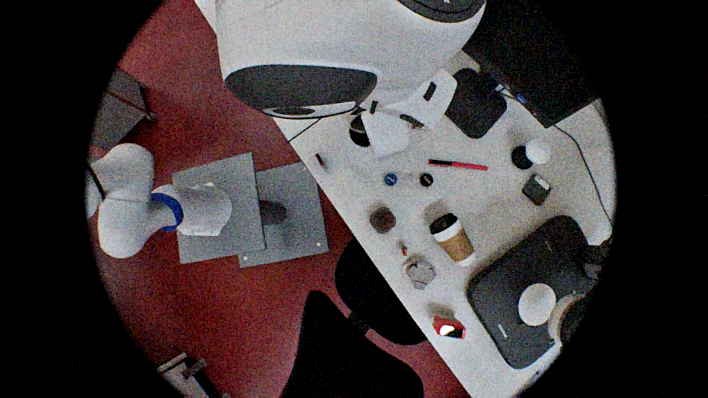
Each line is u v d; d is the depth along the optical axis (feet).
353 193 1.794
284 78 0.439
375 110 0.866
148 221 1.531
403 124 0.989
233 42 0.415
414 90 0.713
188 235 2.542
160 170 4.715
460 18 0.334
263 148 4.551
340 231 4.205
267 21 0.387
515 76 1.218
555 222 1.531
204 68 4.964
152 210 1.597
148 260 4.468
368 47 0.401
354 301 2.583
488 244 1.656
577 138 1.691
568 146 1.691
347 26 0.367
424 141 1.800
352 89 0.489
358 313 2.567
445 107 0.831
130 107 4.190
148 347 4.212
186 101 4.886
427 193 1.745
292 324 4.056
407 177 1.775
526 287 1.500
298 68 0.430
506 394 1.474
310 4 0.358
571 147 1.687
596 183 1.627
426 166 1.773
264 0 0.387
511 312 1.480
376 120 0.980
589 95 0.890
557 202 1.645
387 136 0.991
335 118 1.889
